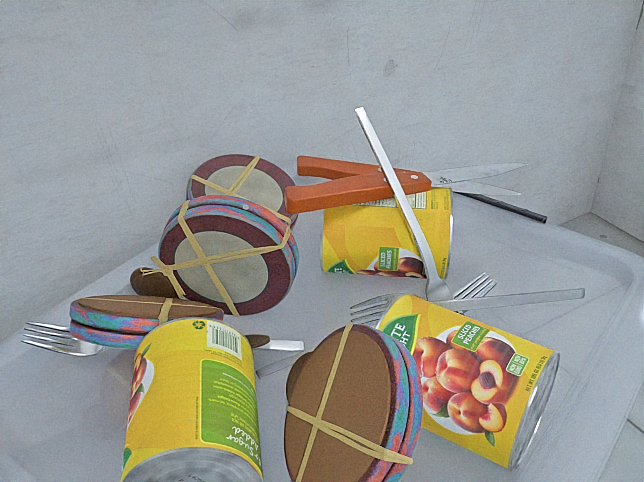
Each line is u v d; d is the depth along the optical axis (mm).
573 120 1025
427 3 773
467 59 848
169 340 416
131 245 720
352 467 366
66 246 680
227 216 482
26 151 614
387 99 810
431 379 410
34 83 589
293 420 426
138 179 687
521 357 402
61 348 504
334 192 523
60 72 596
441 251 539
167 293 533
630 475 744
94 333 441
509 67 895
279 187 646
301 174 690
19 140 606
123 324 435
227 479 367
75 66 601
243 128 724
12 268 661
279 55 704
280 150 763
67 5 573
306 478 394
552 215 1119
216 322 432
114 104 636
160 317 441
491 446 398
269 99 723
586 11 923
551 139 1019
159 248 511
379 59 775
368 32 749
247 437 375
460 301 526
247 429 380
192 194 613
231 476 365
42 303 697
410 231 532
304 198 513
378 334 392
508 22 855
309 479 392
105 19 595
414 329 424
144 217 712
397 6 753
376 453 356
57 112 612
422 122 859
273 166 664
